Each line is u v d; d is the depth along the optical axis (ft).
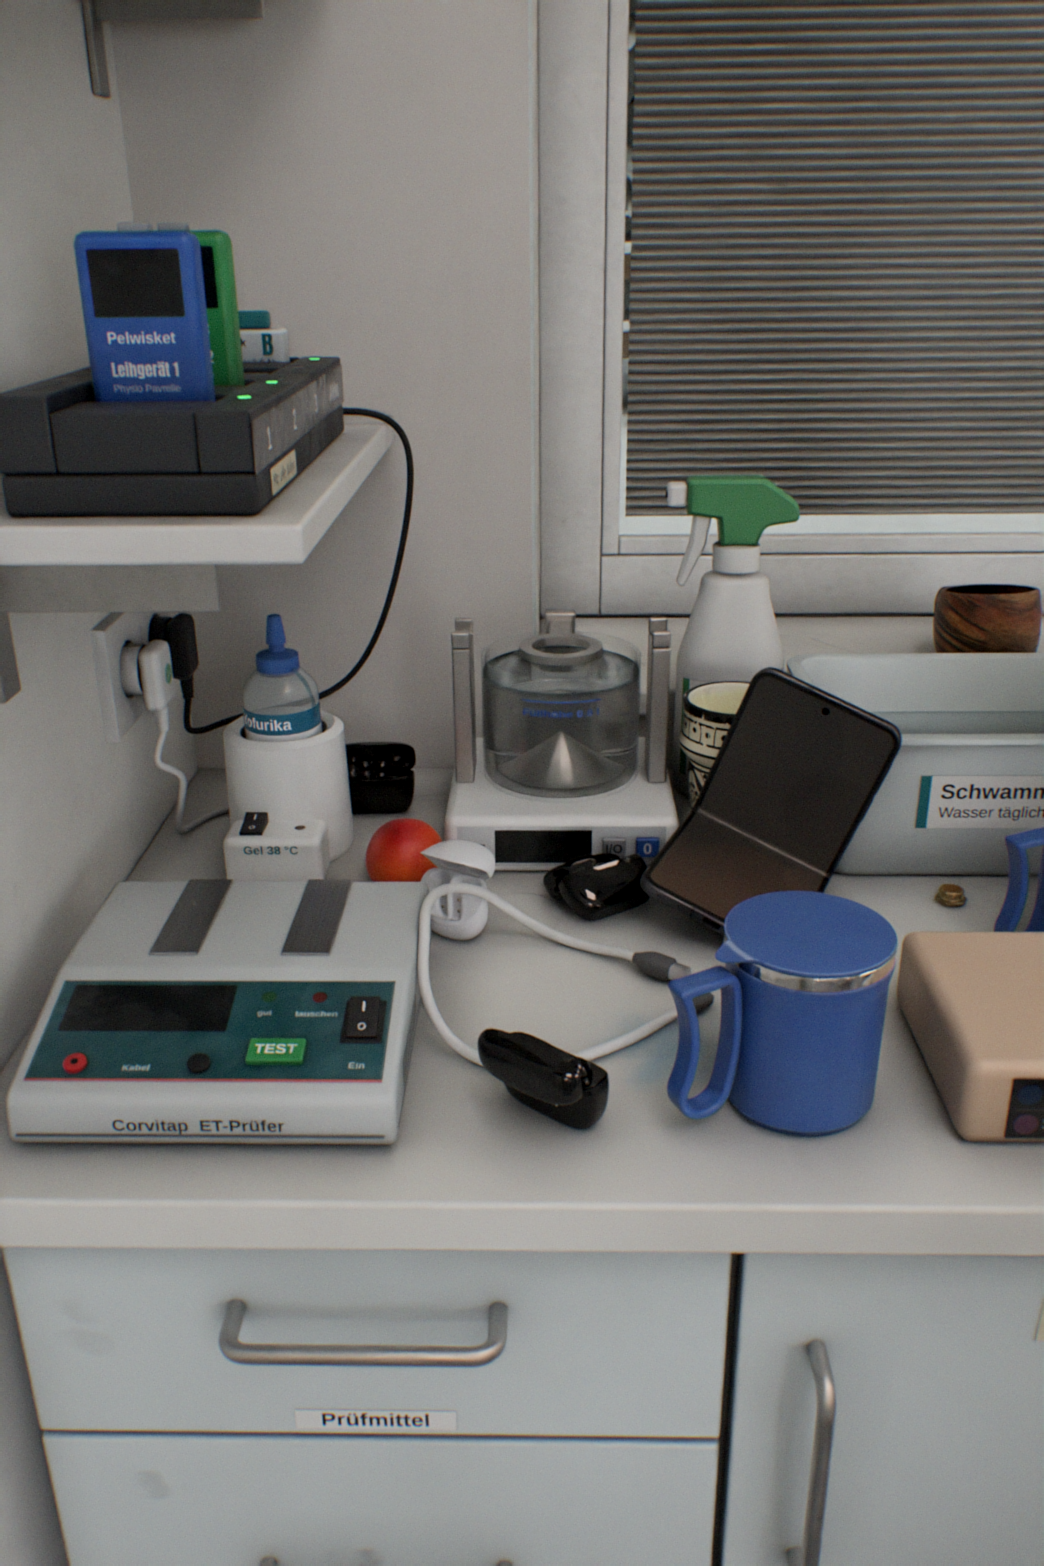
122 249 2.167
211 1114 2.161
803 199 3.808
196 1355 2.339
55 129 2.709
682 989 2.094
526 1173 2.133
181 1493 2.478
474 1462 2.427
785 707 2.926
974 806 3.002
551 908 2.963
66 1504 2.497
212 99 3.102
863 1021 2.127
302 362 2.882
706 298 3.926
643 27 3.645
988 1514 2.447
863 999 2.100
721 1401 2.358
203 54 3.065
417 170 3.151
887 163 3.760
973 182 3.784
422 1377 2.346
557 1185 2.105
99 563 2.145
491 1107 2.294
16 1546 2.507
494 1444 2.409
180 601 2.361
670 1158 2.163
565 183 3.779
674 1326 2.284
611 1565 2.527
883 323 3.941
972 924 2.874
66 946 2.763
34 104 2.600
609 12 3.621
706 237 3.876
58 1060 2.225
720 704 3.263
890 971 2.134
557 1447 2.407
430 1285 2.261
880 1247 2.079
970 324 3.926
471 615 3.582
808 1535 2.314
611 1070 2.391
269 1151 2.191
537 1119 2.262
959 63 3.682
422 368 3.330
